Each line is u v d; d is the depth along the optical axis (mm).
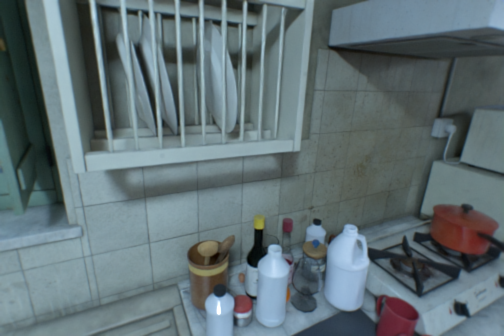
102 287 774
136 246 783
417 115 1175
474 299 794
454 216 915
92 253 734
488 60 1306
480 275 853
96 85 633
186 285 869
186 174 786
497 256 936
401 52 919
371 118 1055
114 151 477
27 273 677
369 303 827
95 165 460
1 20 618
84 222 701
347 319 763
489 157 1133
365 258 766
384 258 894
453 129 1206
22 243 642
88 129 545
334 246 781
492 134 1116
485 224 876
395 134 1147
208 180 823
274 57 670
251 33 760
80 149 440
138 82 466
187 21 679
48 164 767
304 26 553
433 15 576
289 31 602
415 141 1223
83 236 710
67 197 676
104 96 442
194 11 655
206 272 732
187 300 811
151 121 510
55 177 783
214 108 623
